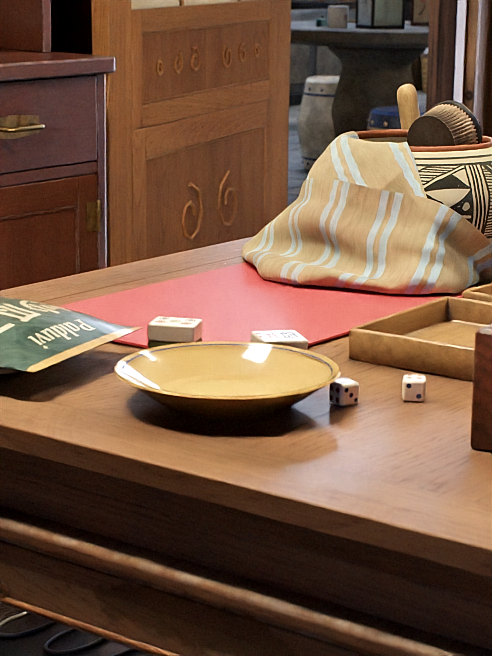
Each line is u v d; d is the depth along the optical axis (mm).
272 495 940
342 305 1410
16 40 3057
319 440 1041
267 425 1072
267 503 943
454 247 1470
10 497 1105
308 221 1519
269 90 3926
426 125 1514
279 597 963
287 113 4060
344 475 972
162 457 1001
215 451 1014
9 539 1083
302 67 11156
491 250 1470
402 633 915
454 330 1317
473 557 865
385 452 1018
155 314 1367
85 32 3564
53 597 1071
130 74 3216
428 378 1192
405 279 1444
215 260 1619
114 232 3216
